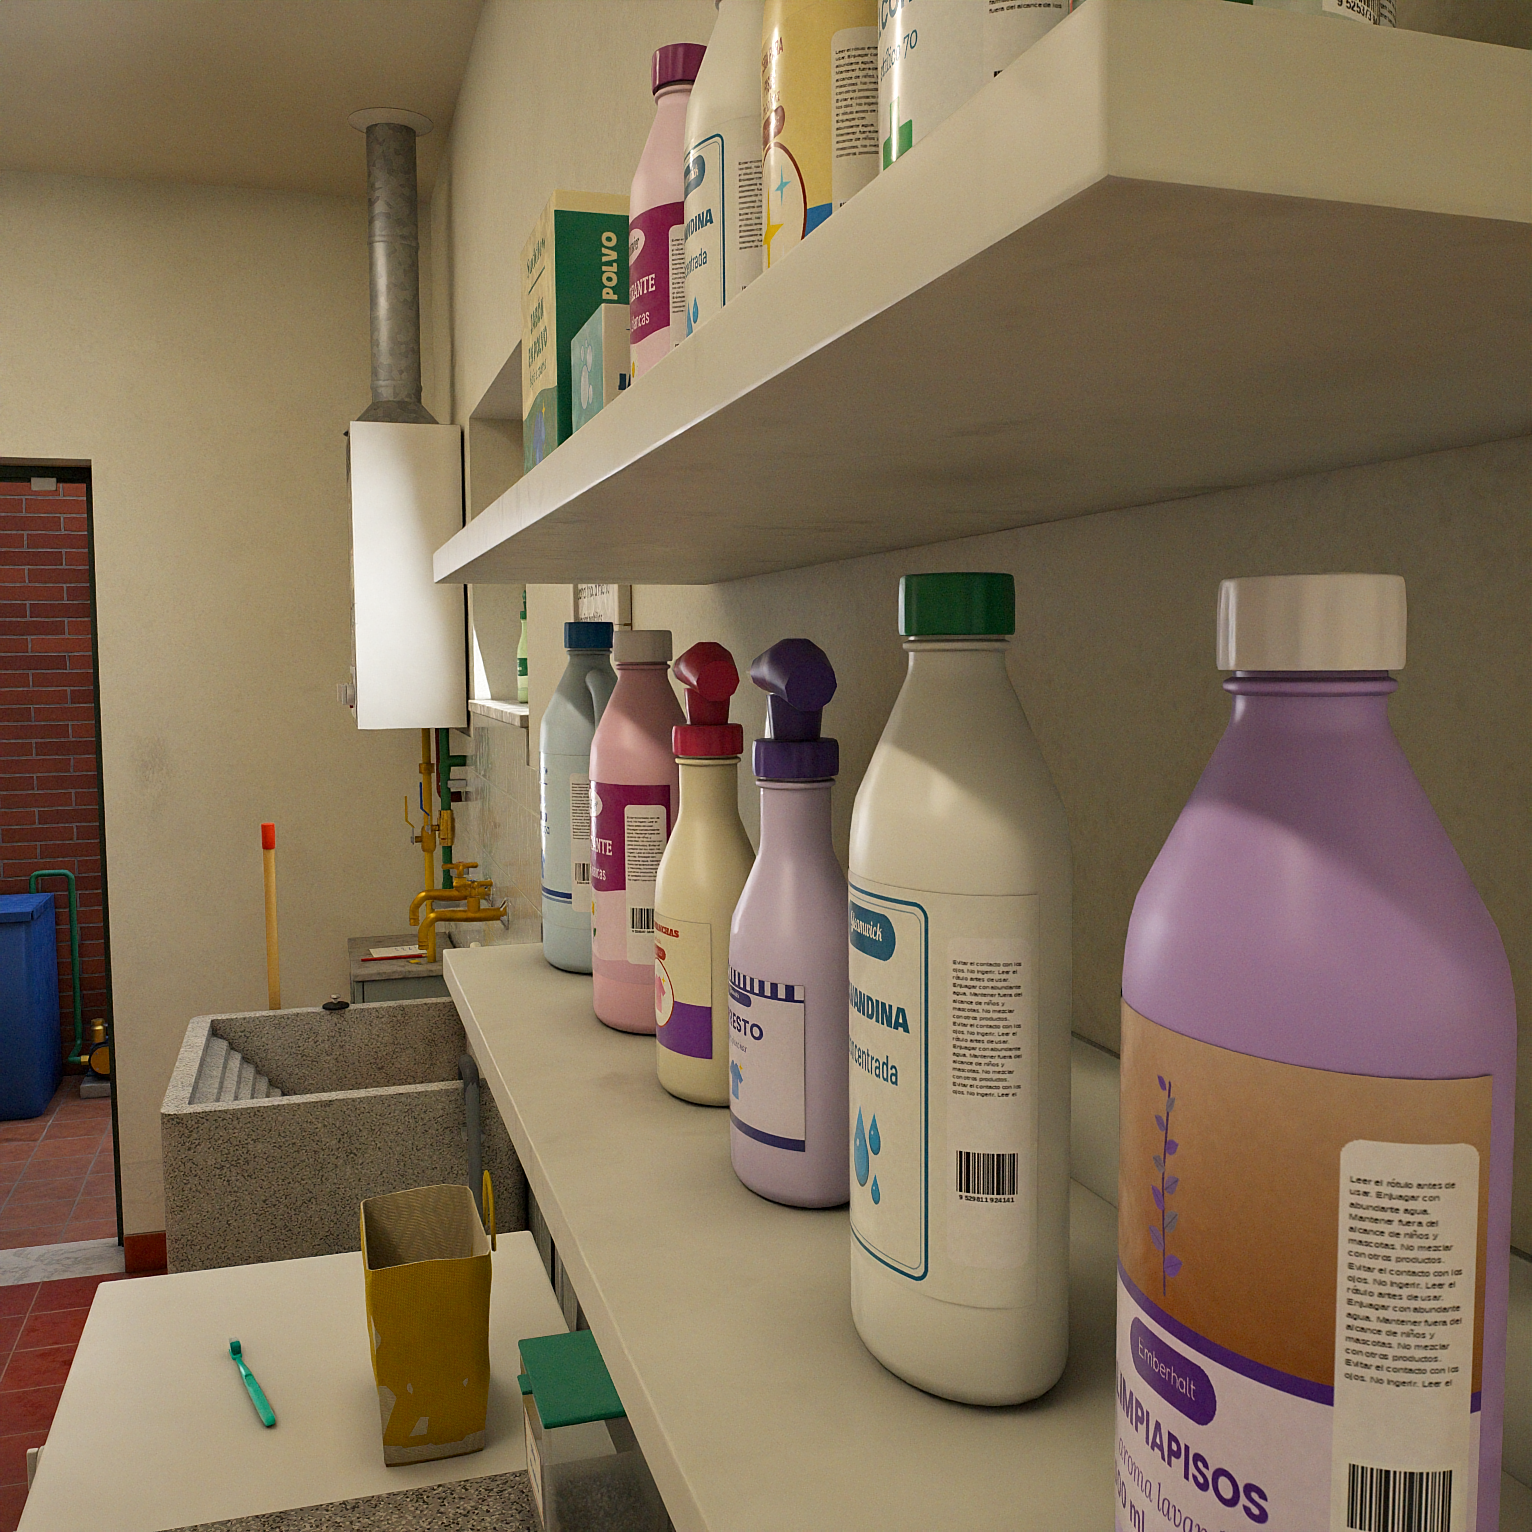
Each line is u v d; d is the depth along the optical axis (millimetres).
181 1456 1339
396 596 3116
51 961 5303
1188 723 574
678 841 780
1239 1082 289
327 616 3794
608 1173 671
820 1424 449
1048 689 683
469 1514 1180
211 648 3713
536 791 2226
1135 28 180
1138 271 225
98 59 2861
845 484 507
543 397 1063
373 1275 1297
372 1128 2361
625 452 455
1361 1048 273
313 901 3829
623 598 1553
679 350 386
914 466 460
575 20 1777
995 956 441
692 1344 503
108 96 3052
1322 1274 278
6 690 5368
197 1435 1376
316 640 3790
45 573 5383
